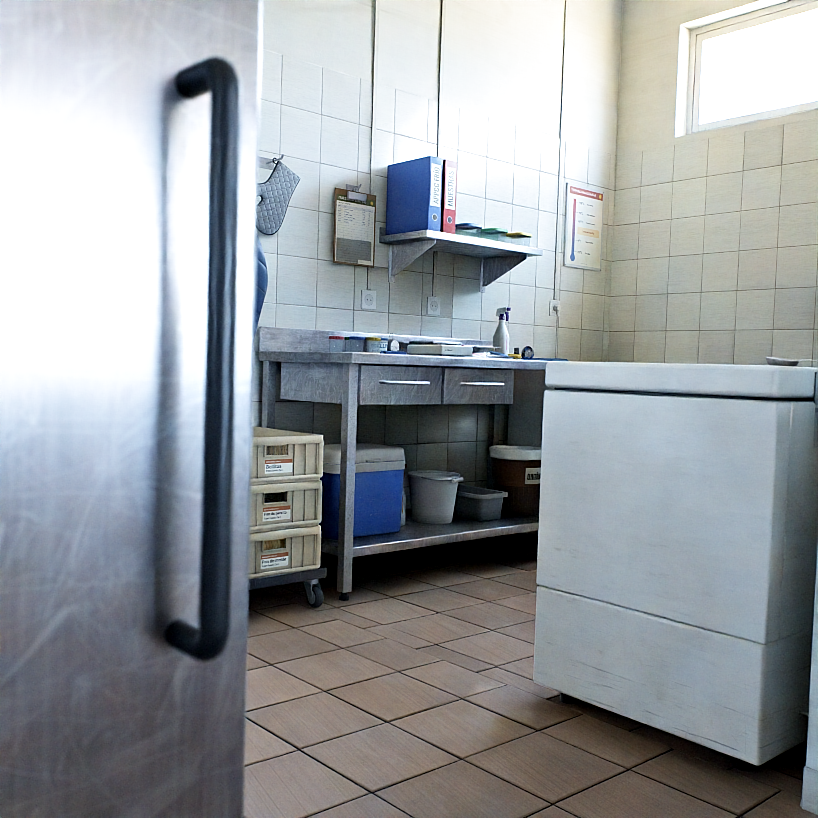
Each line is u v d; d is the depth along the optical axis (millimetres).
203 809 515
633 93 5077
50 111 436
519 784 1850
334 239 3841
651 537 2060
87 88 448
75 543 457
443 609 3176
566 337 4960
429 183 3820
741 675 1898
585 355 5081
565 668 2251
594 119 5017
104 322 460
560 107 4820
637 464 2087
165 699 495
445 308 4339
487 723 2167
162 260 479
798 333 4376
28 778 448
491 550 4245
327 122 3821
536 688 2417
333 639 2788
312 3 3740
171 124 478
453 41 4278
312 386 3438
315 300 3832
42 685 450
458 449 4453
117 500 470
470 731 2115
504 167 4555
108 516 467
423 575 3690
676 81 4871
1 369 428
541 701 2319
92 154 451
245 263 512
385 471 3532
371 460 3466
